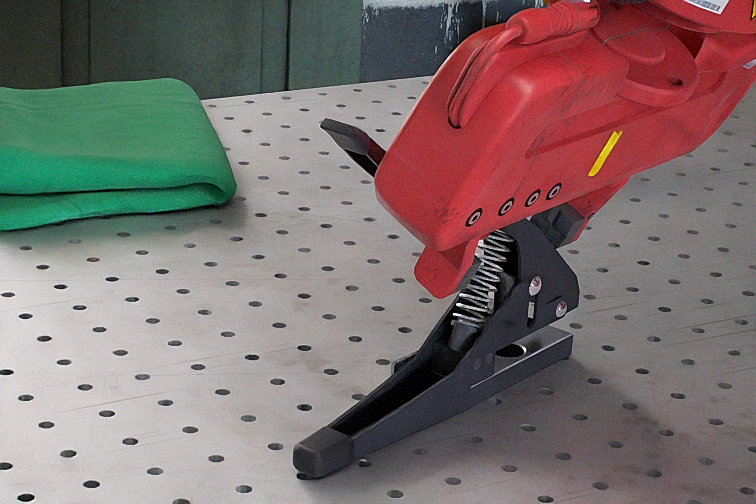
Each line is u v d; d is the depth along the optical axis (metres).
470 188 0.612
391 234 0.913
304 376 0.758
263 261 0.871
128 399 0.730
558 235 0.754
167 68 2.357
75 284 0.834
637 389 0.763
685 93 0.661
